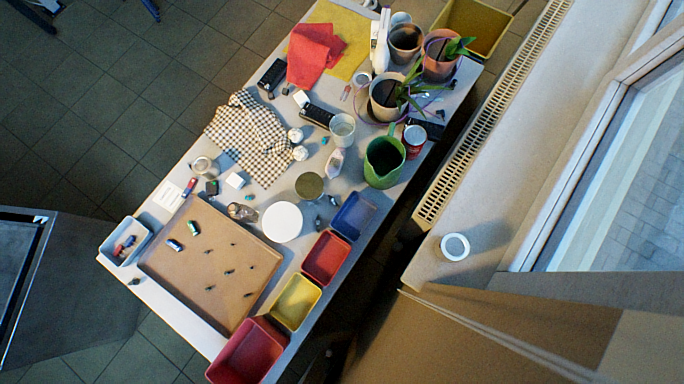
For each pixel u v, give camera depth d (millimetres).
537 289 473
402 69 1032
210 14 2130
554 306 231
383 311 1054
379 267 1590
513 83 1026
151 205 957
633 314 166
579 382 132
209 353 828
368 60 1050
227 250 898
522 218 735
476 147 978
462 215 746
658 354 142
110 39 2128
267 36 2046
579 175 654
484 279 703
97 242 1316
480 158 783
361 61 1049
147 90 1990
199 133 1877
